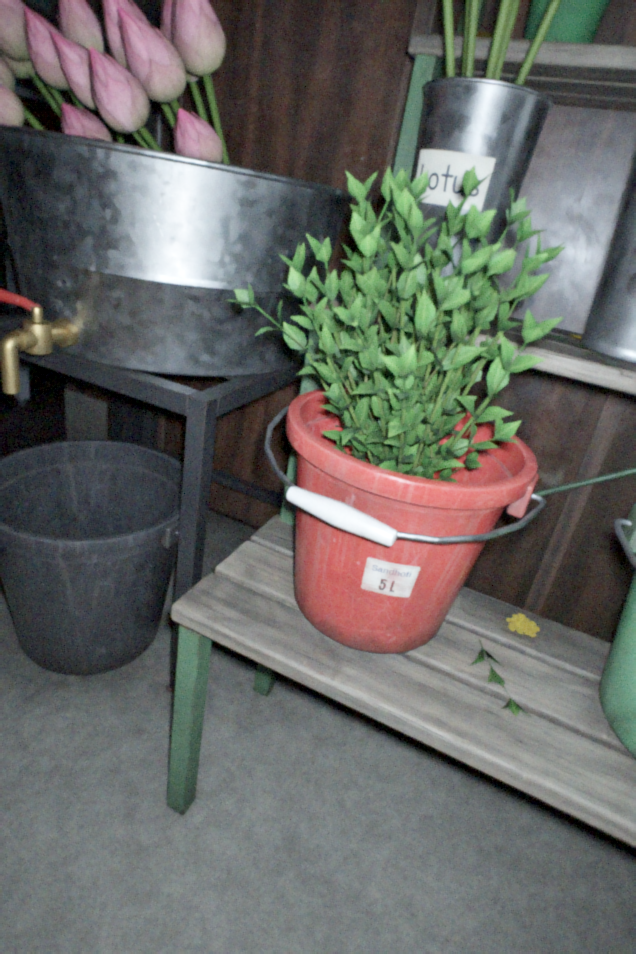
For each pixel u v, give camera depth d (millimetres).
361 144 875
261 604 547
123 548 671
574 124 754
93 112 1054
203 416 611
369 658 505
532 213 809
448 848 658
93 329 633
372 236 345
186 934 541
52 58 580
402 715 453
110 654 781
